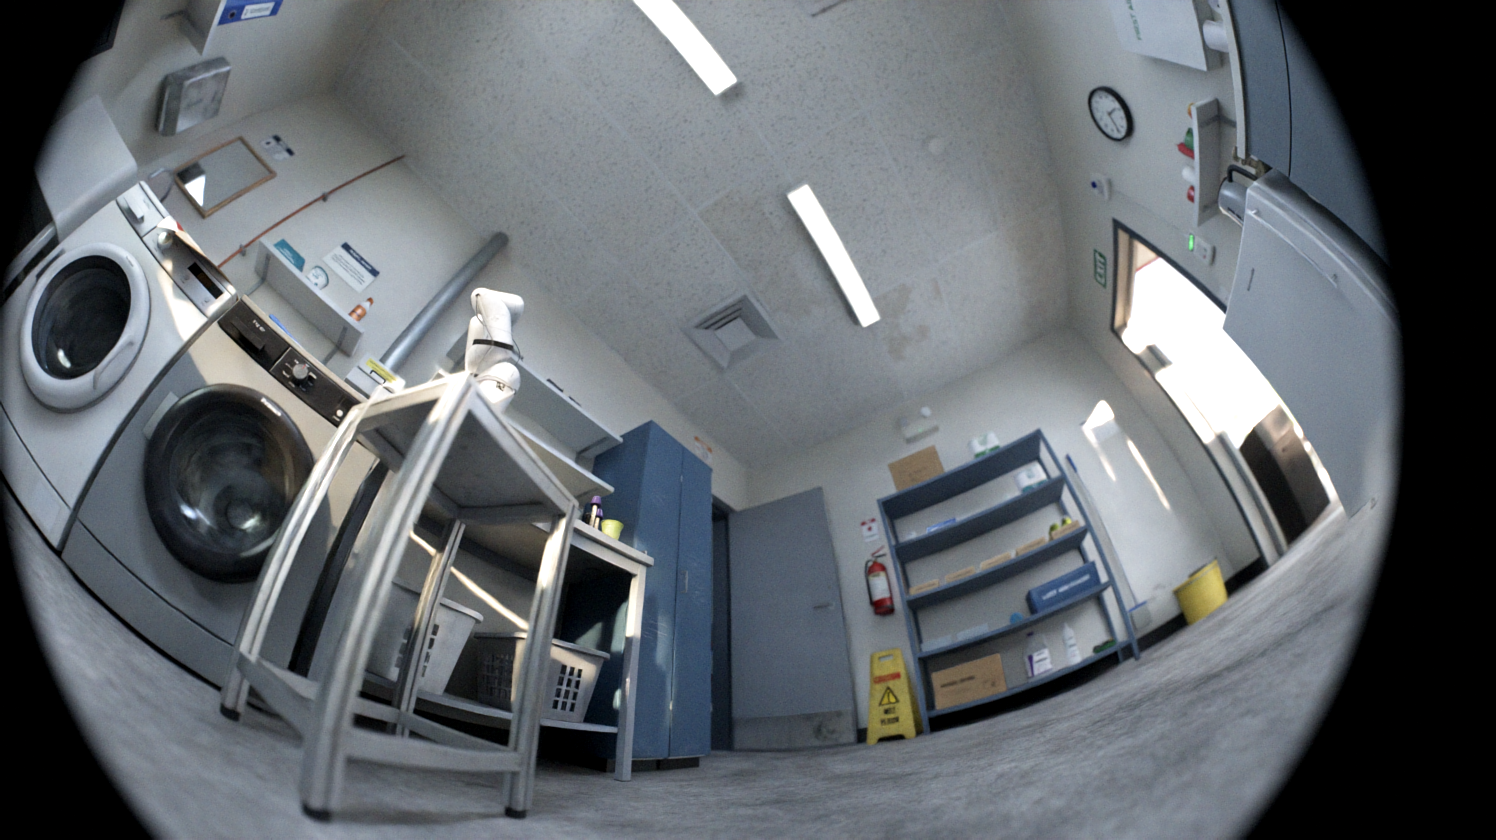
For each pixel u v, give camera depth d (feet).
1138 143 3.038
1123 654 3.930
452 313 6.386
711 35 5.113
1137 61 1.992
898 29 4.666
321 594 2.848
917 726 5.804
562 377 8.258
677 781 3.279
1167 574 4.040
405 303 5.564
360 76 4.725
